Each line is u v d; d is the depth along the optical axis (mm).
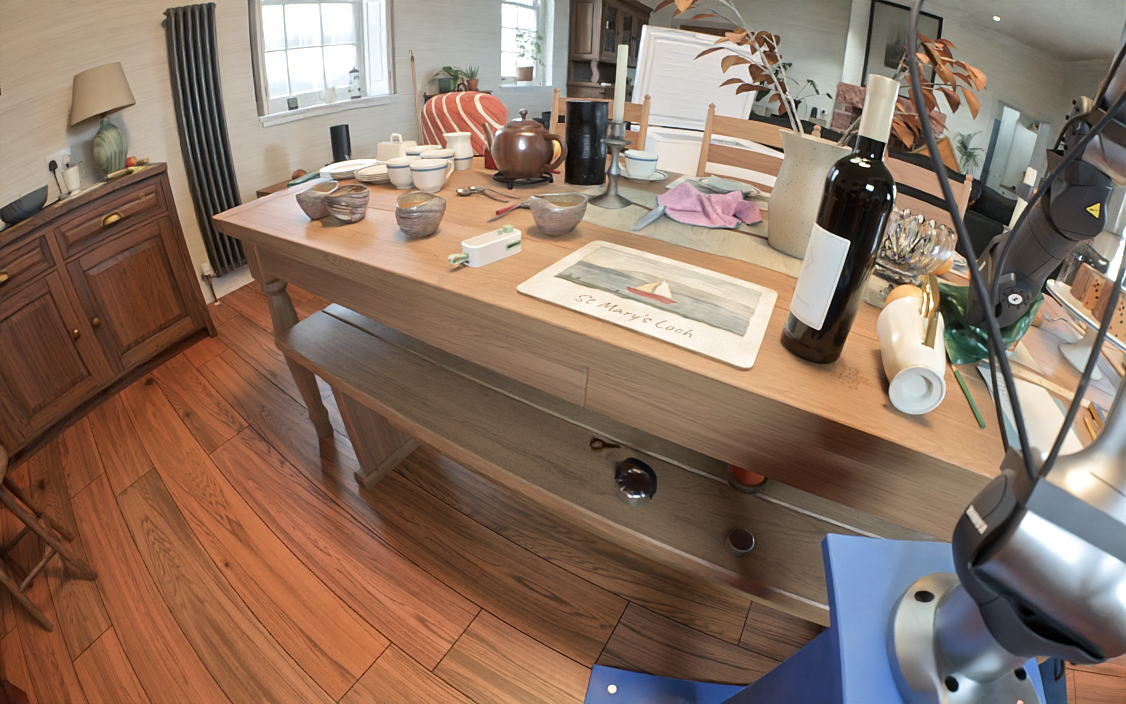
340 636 803
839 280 376
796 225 653
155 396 1381
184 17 1240
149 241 1328
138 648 622
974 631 131
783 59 4570
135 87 1230
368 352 938
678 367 425
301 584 893
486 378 881
